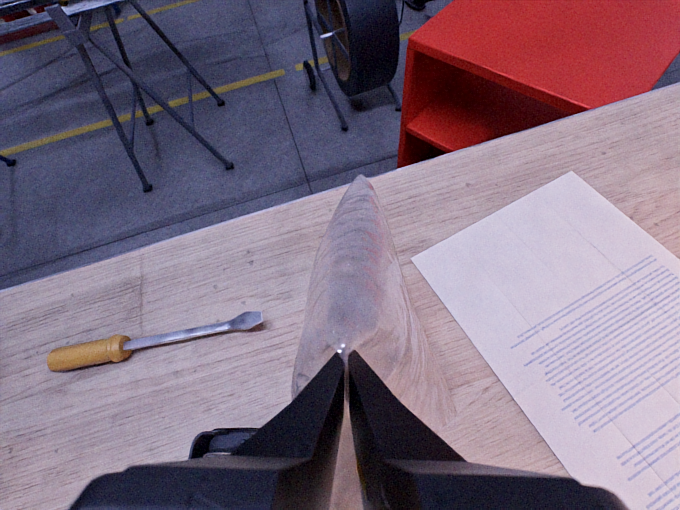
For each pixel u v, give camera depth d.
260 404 0.291
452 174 0.382
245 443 0.069
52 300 0.363
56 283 0.373
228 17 2.321
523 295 0.308
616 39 0.675
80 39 1.016
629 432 0.252
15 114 2.069
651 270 0.306
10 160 1.836
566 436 0.255
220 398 0.297
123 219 1.581
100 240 1.538
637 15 0.702
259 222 0.381
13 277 1.495
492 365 0.284
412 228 0.355
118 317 0.345
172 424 0.291
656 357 0.273
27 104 2.105
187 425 0.290
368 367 0.103
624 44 0.666
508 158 0.384
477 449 0.258
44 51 2.385
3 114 2.083
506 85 0.676
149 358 0.321
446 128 0.943
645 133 0.378
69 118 1.990
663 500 0.232
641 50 0.653
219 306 0.338
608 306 0.296
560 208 0.346
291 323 0.321
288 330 0.319
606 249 0.320
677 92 0.401
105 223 1.582
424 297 0.319
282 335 0.317
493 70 0.675
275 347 0.312
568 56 0.668
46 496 0.276
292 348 0.310
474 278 0.321
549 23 0.722
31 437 0.299
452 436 0.264
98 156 1.805
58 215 1.639
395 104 1.737
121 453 0.285
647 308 0.291
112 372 0.319
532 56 0.679
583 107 0.606
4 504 0.277
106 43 2.341
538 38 0.703
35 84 2.200
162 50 2.220
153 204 1.603
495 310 0.305
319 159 1.619
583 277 0.310
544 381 0.274
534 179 0.366
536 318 0.298
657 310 0.290
